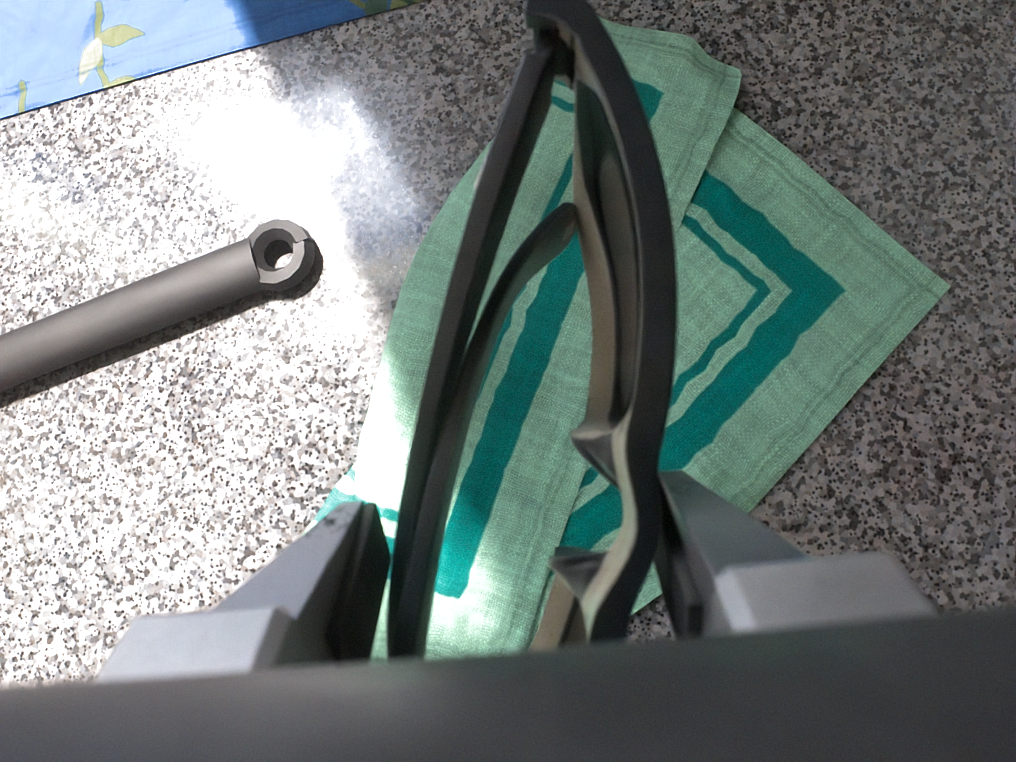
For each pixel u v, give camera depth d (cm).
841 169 19.5
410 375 18.3
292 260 20.3
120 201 22.4
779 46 20.4
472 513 18.6
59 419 21.2
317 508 19.7
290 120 22.1
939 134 19.3
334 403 20.2
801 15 20.5
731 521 7.5
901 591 5.5
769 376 18.6
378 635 17.7
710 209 19.6
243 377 20.7
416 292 19.2
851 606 5.4
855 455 18.1
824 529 17.8
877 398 18.2
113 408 21.0
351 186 21.4
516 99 8.3
